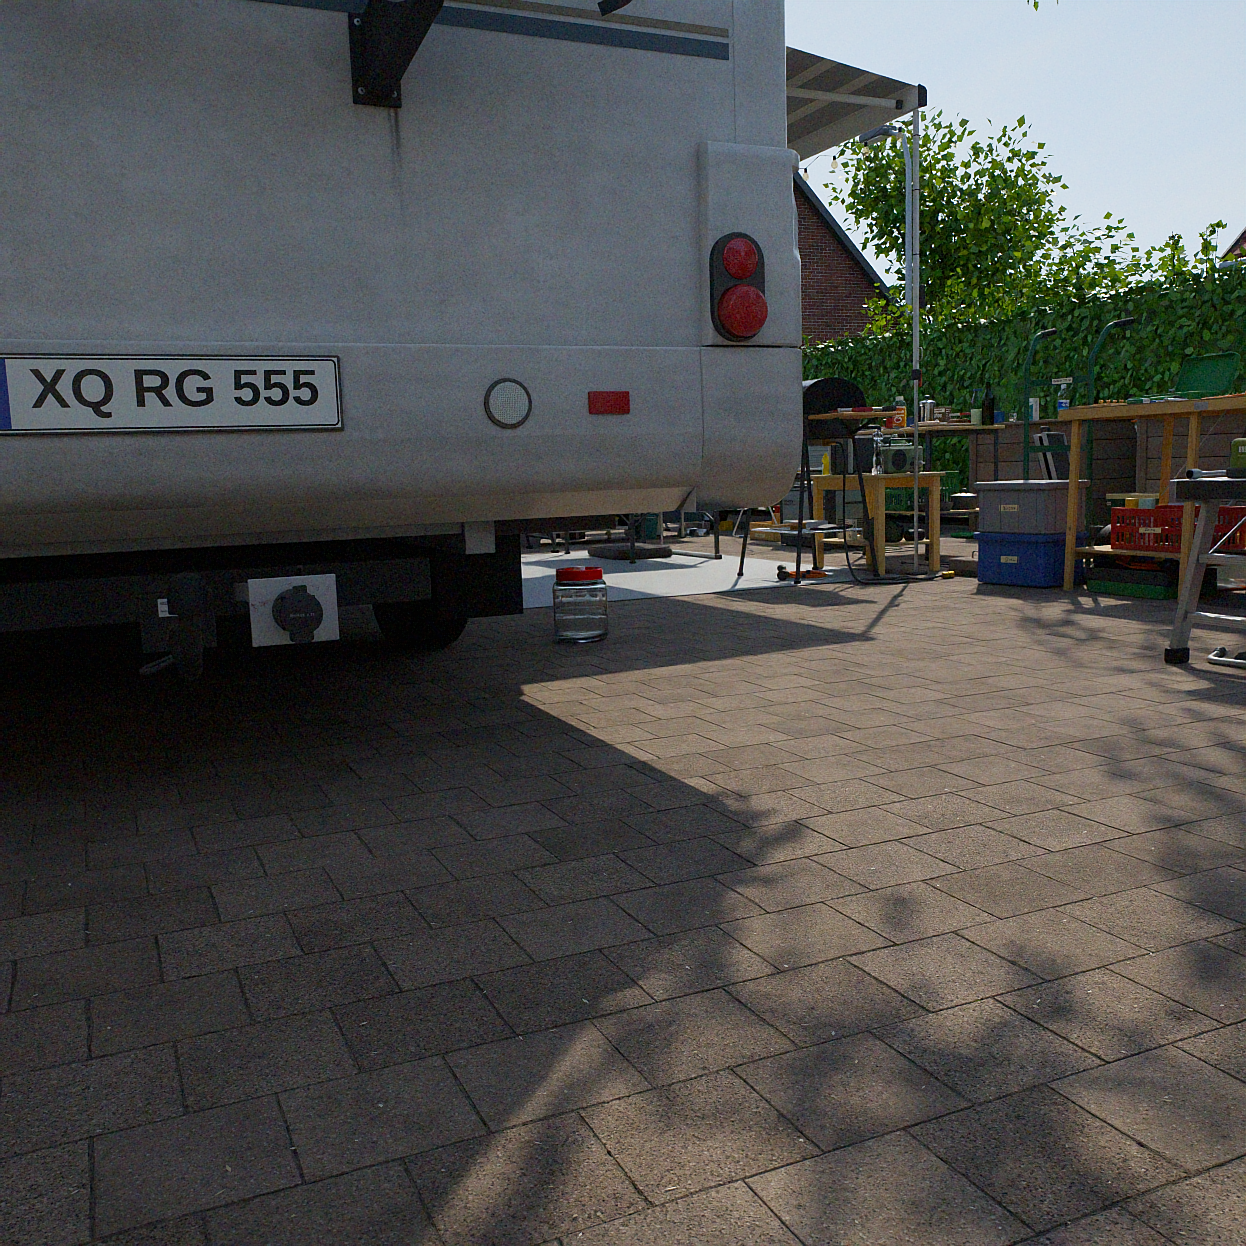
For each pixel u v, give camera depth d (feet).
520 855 5.958
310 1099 3.692
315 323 6.320
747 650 12.198
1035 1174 3.187
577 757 7.937
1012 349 30.599
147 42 5.847
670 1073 3.780
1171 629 12.656
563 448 6.872
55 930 5.162
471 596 12.134
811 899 5.231
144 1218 3.122
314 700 10.264
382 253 6.427
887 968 4.499
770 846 5.968
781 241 7.304
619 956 4.690
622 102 6.904
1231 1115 3.434
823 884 5.411
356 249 6.367
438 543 7.895
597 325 6.986
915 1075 3.715
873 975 4.442
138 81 5.849
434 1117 3.566
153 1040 4.118
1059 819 6.251
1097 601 15.213
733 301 7.023
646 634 13.606
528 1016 4.202
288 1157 3.381
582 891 5.423
